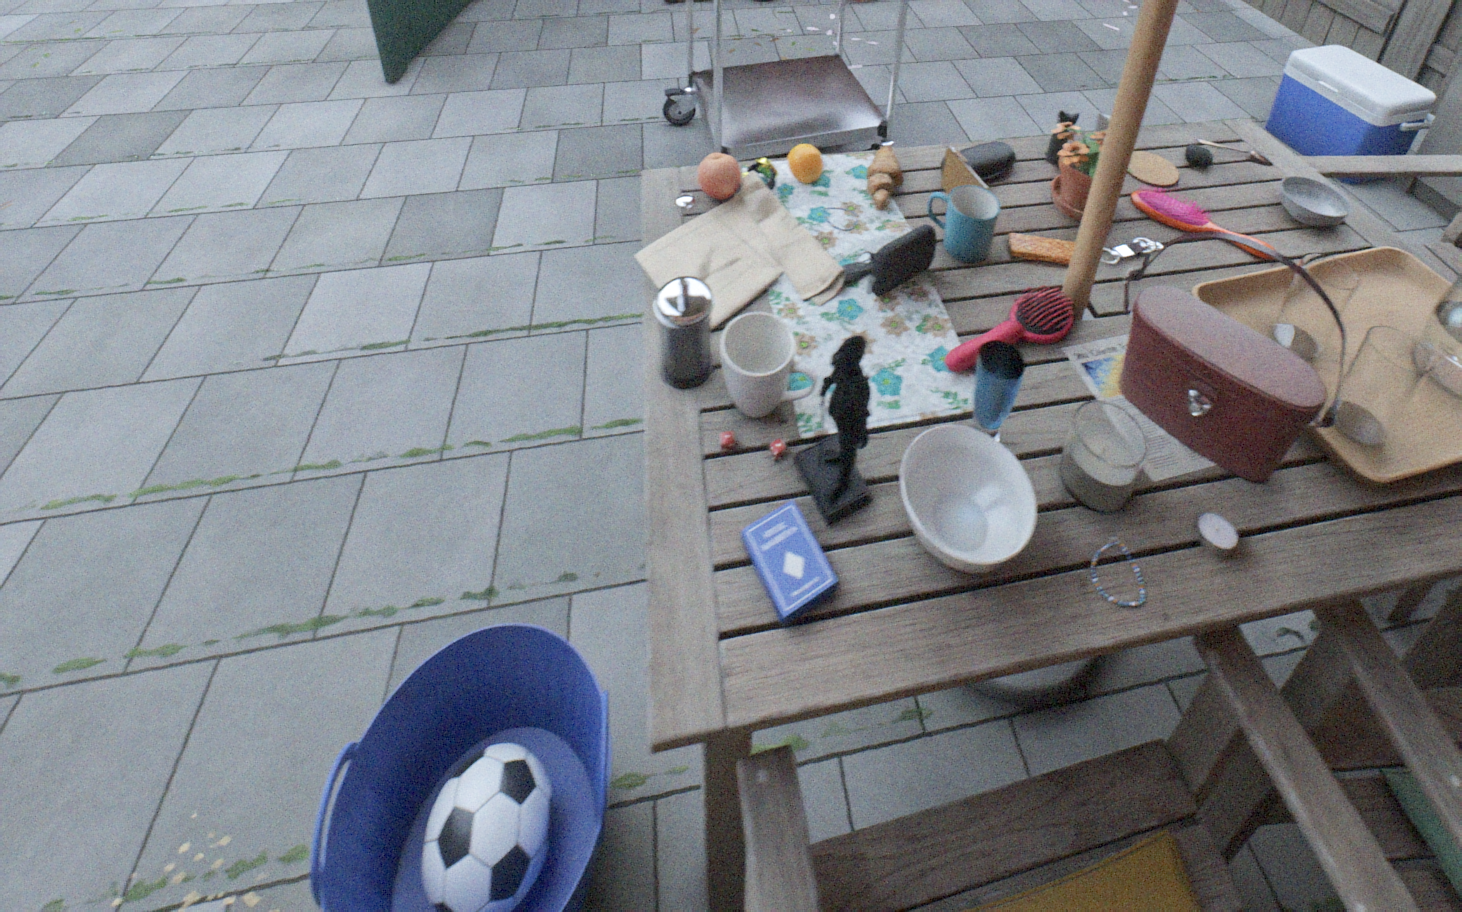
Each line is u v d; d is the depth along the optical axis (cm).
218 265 206.5
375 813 103.3
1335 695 83.1
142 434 163.0
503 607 136.3
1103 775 87.1
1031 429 93.1
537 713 120.0
